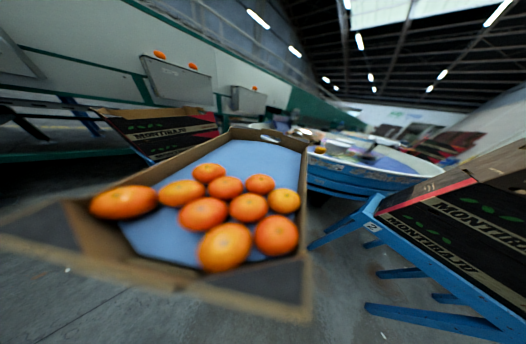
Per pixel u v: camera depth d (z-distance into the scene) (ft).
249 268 0.354
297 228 0.579
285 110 6.676
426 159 6.903
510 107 27.426
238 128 1.358
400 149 6.235
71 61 2.187
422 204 1.237
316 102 8.125
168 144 2.281
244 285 0.313
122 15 2.205
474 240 1.062
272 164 1.130
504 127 23.757
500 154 1.144
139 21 2.344
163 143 2.209
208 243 0.398
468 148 26.878
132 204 0.483
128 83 2.742
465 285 1.164
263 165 1.091
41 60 2.026
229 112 4.709
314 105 8.207
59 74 2.194
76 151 2.939
